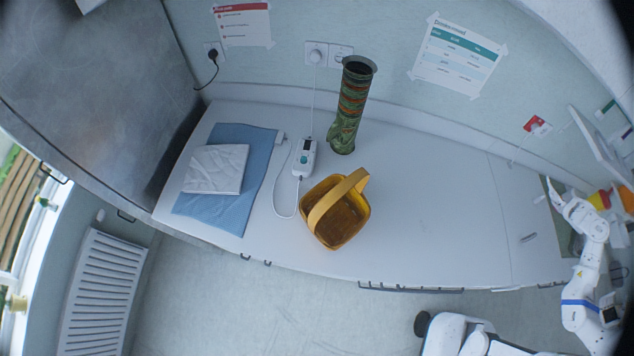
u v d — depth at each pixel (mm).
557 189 571
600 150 210
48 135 205
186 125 736
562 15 75
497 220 527
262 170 631
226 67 679
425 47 457
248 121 741
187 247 1353
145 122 514
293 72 660
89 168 333
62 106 227
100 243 747
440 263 478
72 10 171
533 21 235
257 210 567
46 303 373
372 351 1016
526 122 490
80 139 295
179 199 580
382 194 589
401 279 466
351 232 503
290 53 595
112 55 327
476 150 682
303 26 505
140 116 488
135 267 1027
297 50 581
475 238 504
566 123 377
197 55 637
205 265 1295
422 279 461
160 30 460
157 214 554
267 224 547
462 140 684
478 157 664
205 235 528
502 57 368
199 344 1017
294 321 1133
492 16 296
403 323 1091
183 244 1363
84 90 277
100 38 273
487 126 596
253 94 761
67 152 262
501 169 636
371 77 416
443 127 666
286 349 1041
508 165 642
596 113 242
